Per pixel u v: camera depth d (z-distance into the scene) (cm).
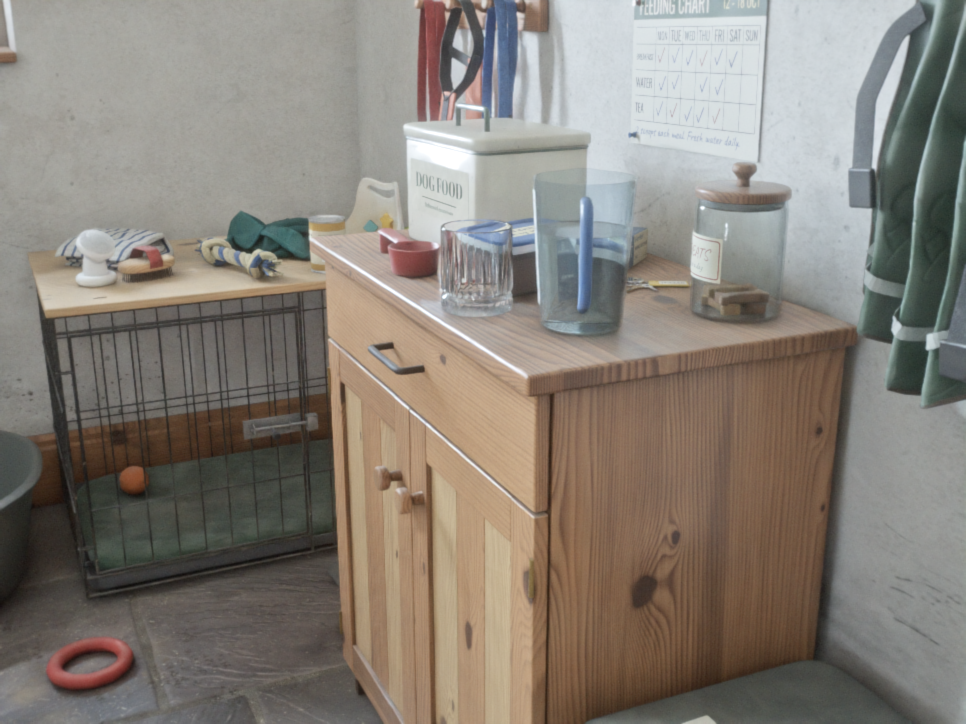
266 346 284.0
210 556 233.3
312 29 266.5
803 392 123.6
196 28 255.4
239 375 283.1
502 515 120.6
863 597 131.0
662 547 121.3
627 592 121.0
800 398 123.7
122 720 188.9
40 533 255.9
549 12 181.6
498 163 147.1
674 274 146.2
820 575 133.1
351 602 184.1
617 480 116.1
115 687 197.6
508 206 149.6
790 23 129.7
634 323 123.5
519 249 131.5
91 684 195.8
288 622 218.2
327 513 248.6
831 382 125.0
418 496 143.1
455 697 144.2
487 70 189.1
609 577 119.3
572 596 117.9
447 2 196.1
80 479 271.3
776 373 121.2
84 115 250.6
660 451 117.4
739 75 138.9
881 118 118.7
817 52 126.2
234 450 286.1
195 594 228.9
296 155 273.4
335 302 168.7
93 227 258.1
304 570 238.6
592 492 115.1
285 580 234.4
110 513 249.1
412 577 152.0
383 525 163.6
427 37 209.8
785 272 136.2
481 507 125.8
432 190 159.6
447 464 134.0
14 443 244.6
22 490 217.7
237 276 227.8
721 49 141.5
